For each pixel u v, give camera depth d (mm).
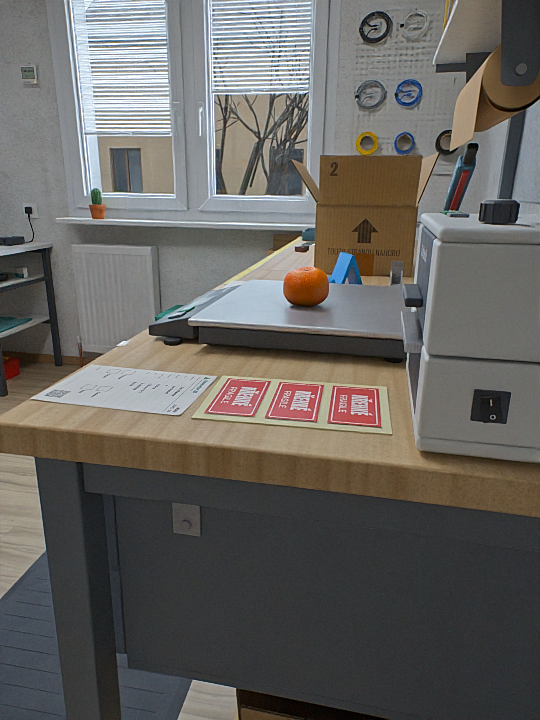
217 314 666
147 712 1175
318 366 603
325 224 1193
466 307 364
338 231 1193
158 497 466
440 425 393
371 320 645
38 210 3132
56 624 525
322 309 700
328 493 432
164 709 1182
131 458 438
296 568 510
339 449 414
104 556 530
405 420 467
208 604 545
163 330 687
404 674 521
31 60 2884
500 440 387
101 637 538
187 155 2866
